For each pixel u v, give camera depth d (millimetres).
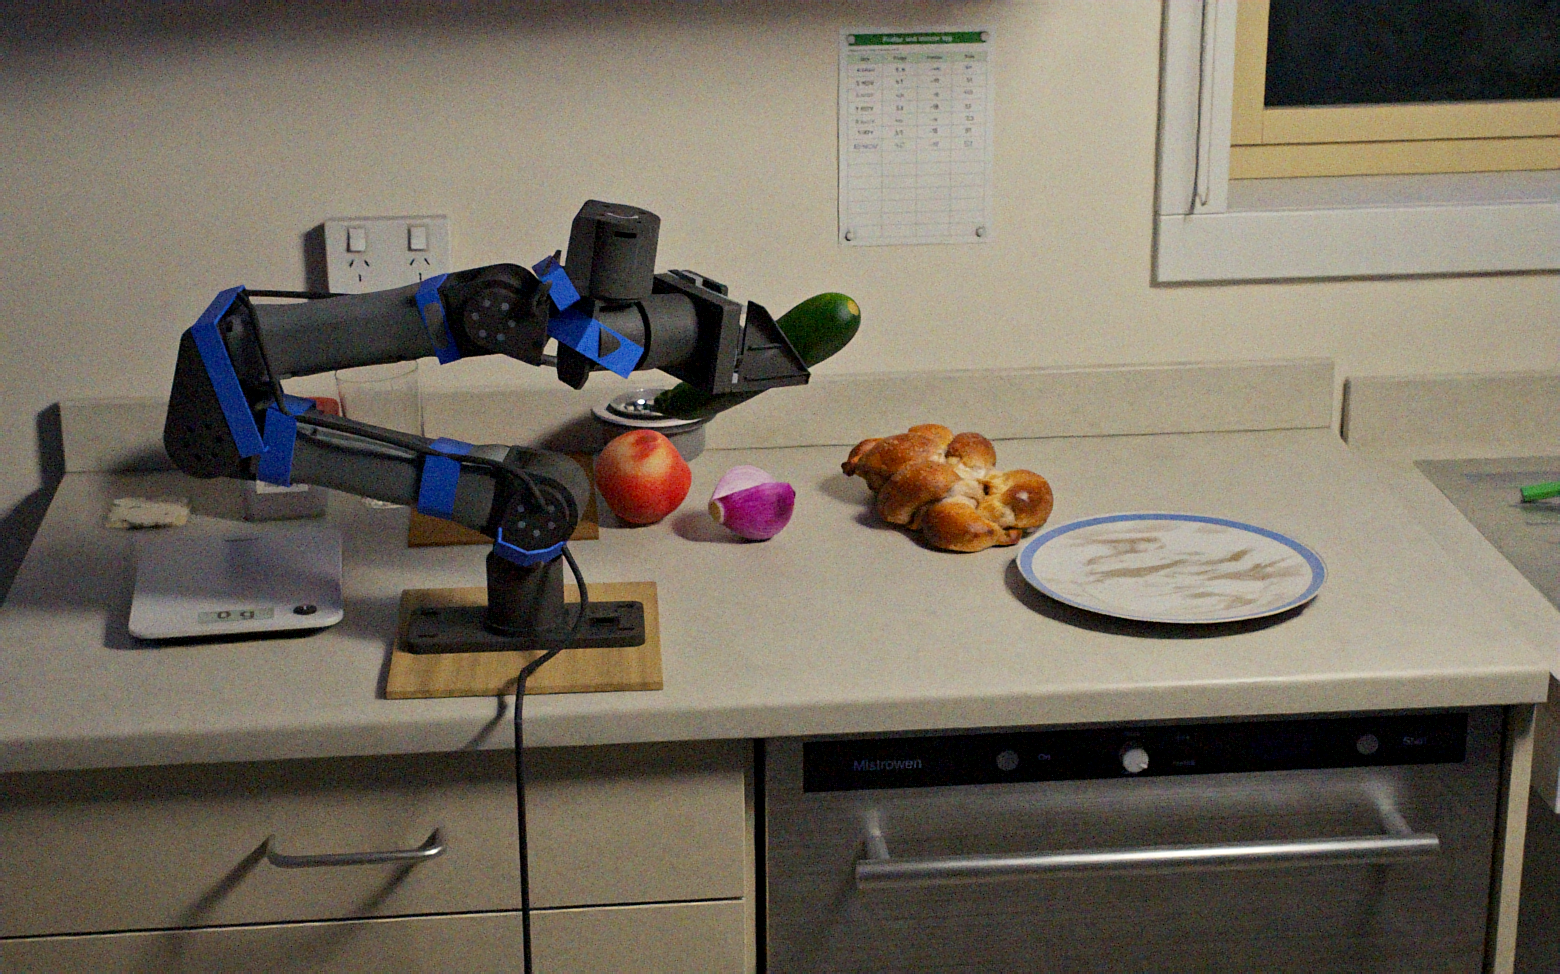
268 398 2153
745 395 2233
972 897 2200
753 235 2610
